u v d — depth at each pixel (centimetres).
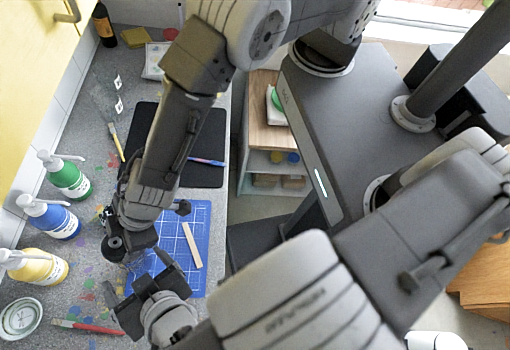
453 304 172.4
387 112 51.4
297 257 13.8
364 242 16.4
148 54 115.2
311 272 13.6
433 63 50.6
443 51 51.2
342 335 12.3
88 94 104.4
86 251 77.7
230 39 26.8
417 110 48.1
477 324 168.4
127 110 103.2
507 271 141.1
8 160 29.1
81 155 91.8
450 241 18.7
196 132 32.6
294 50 56.6
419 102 47.1
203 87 28.9
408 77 56.4
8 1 27.9
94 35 114.1
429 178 22.3
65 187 75.5
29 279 62.1
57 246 77.3
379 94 53.5
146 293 42.1
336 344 12.1
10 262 58.0
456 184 22.2
